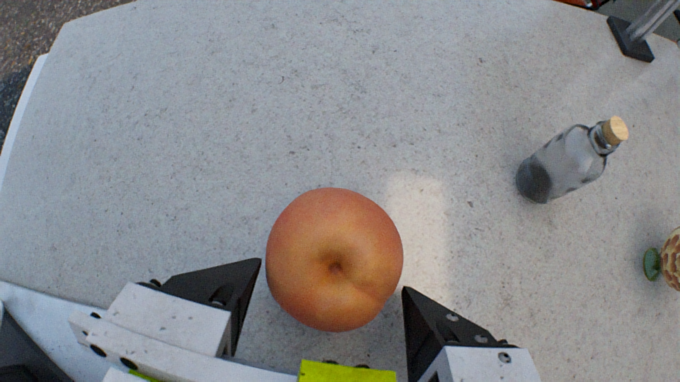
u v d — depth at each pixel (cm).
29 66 145.4
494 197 22.7
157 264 21.7
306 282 14.5
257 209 22.8
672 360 17.4
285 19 28.2
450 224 22.2
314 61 26.5
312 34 27.5
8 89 141.2
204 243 22.1
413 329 14.4
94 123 25.5
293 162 23.8
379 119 24.7
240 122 24.9
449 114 24.8
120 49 28.2
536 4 29.2
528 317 20.0
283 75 26.1
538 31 27.8
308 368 8.1
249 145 24.3
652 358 17.8
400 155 23.8
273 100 25.4
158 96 26.0
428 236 22.0
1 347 16.8
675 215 21.6
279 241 15.3
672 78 26.8
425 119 24.7
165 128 25.0
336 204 15.2
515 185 22.9
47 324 18.7
